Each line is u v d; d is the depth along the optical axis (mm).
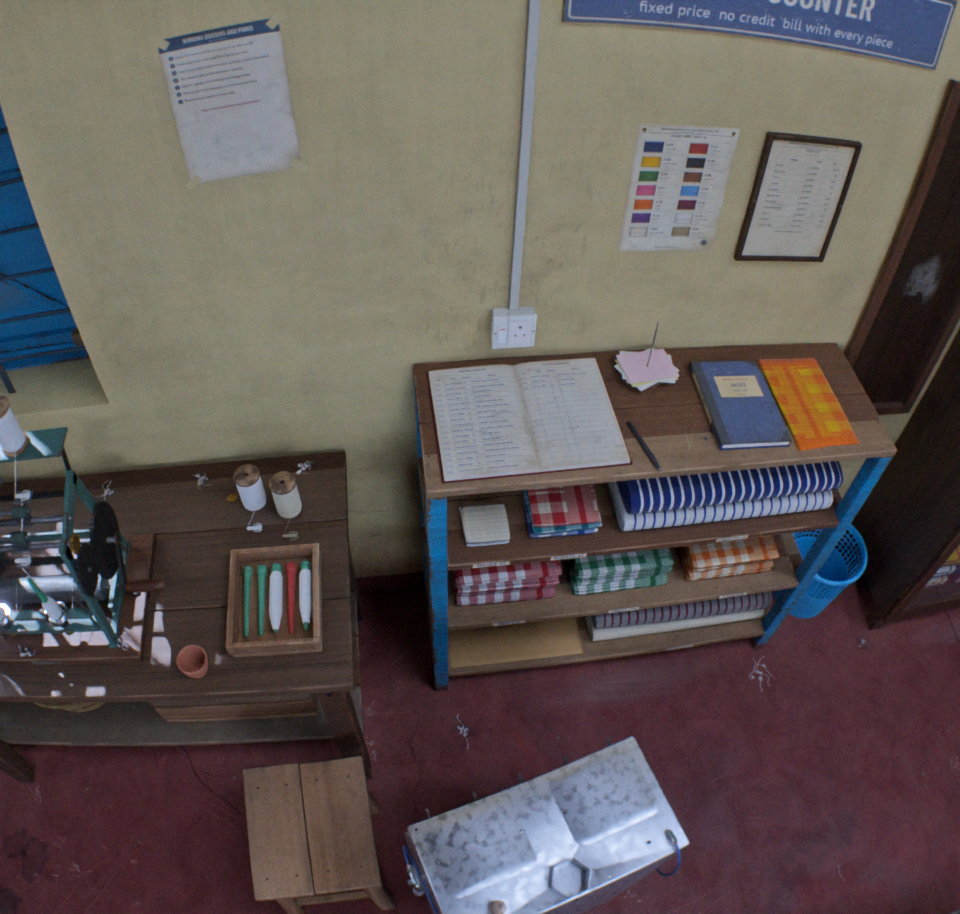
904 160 1396
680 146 1360
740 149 1372
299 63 1155
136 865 1902
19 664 1511
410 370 1752
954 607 2455
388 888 1915
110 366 1614
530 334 1659
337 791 1662
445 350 1717
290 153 1287
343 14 1096
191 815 2014
